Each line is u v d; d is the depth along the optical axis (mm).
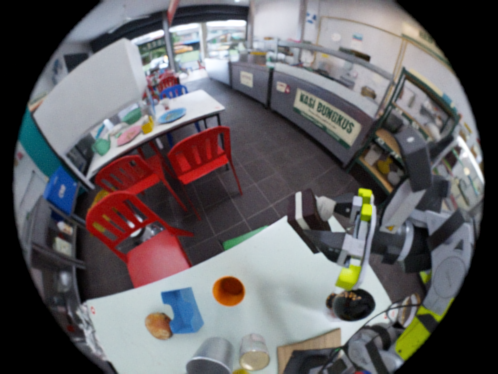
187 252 1056
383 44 859
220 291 294
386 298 244
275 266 381
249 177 1526
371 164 1276
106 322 162
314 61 2625
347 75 2134
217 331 254
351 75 2046
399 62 840
